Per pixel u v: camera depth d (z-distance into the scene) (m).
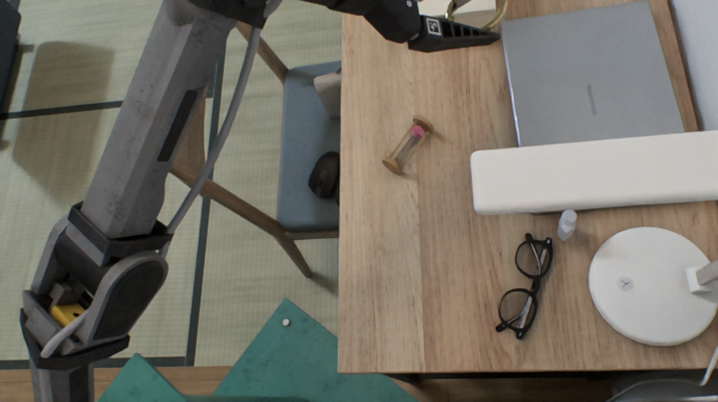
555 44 0.799
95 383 1.526
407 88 0.839
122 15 1.991
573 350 0.670
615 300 0.666
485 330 0.697
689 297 0.652
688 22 0.773
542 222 0.731
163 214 1.673
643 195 0.330
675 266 0.667
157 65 0.394
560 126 0.754
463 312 0.709
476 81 0.822
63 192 1.768
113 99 1.863
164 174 0.429
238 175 1.673
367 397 1.371
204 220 1.640
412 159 0.797
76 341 0.463
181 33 0.383
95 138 1.820
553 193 0.341
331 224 1.102
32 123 1.891
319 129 1.177
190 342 1.516
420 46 0.515
